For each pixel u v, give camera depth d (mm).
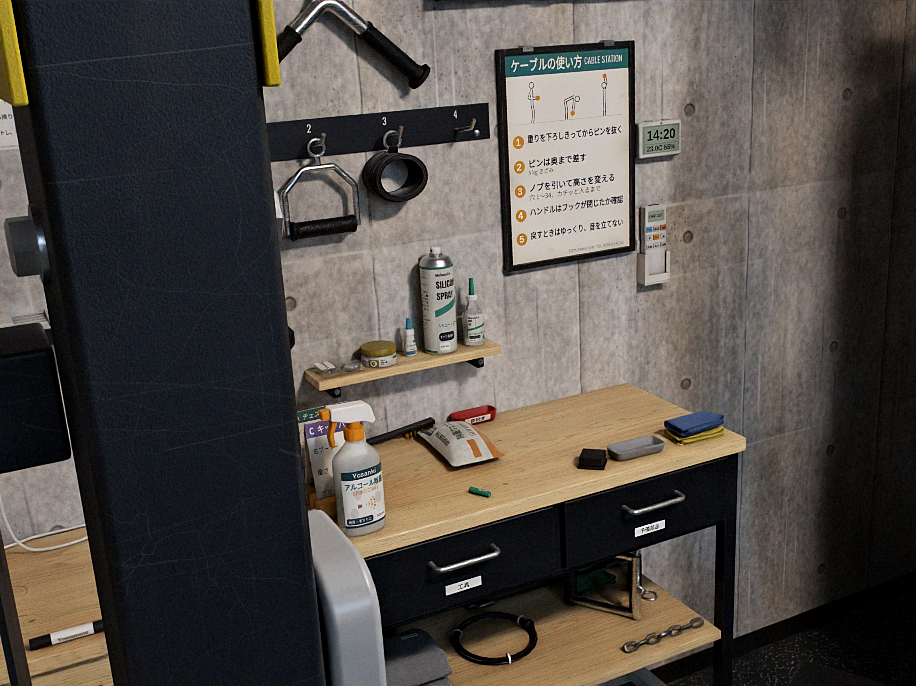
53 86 255
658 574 2565
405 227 2032
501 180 2096
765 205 2433
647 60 2190
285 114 1872
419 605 1781
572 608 2265
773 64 2343
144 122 266
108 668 1543
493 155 2081
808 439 2689
